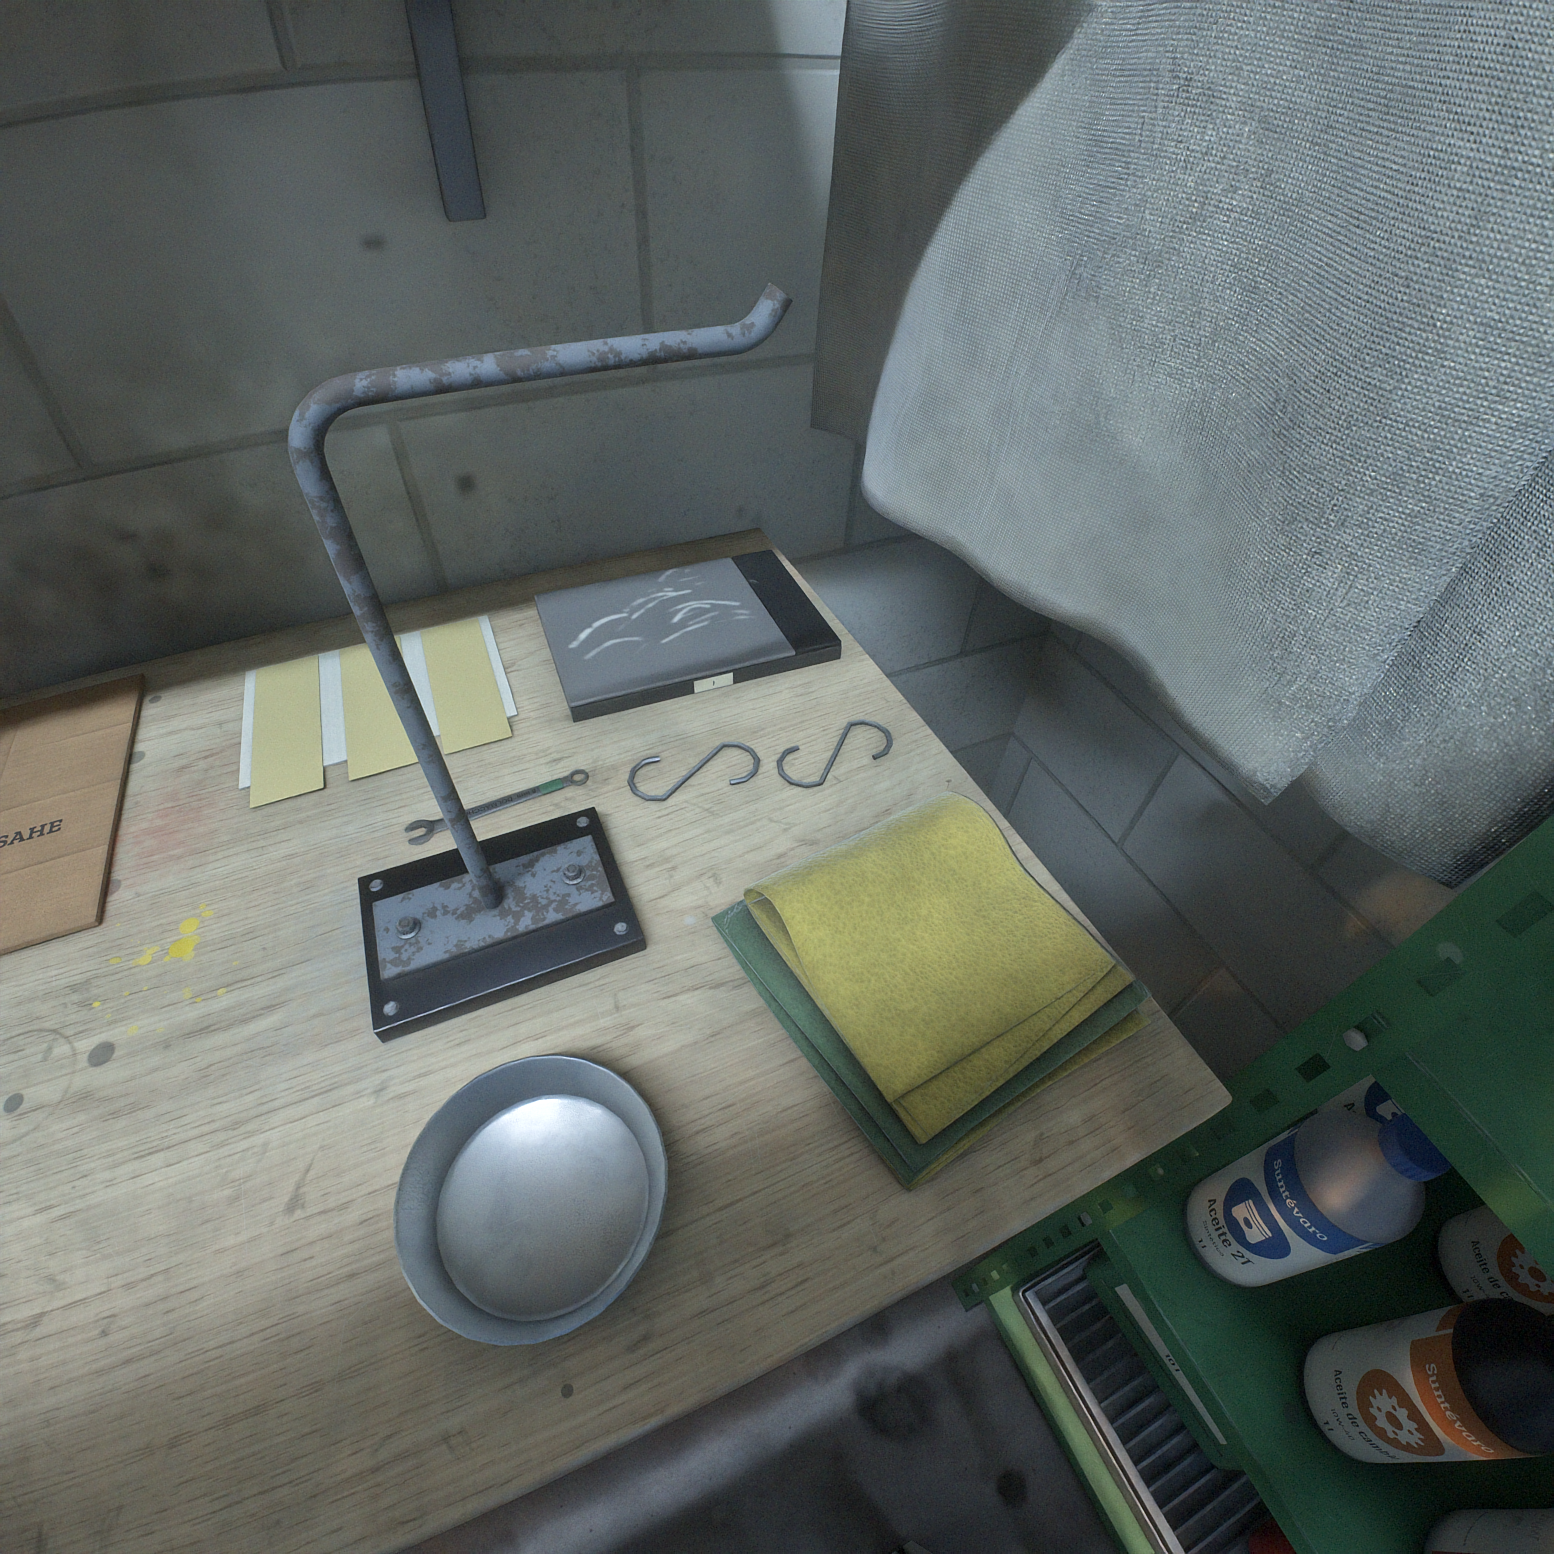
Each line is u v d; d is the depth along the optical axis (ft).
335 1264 0.982
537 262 1.623
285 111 1.262
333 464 1.732
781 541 2.453
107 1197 1.014
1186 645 1.089
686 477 2.152
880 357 1.552
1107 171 0.918
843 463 2.341
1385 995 1.082
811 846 1.509
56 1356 0.875
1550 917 0.849
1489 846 0.912
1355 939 2.440
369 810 1.529
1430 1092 1.059
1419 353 0.660
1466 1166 1.030
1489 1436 1.242
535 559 2.132
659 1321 0.960
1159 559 1.112
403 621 1.972
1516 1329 1.278
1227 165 0.787
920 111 1.217
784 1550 2.667
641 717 1.747
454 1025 1.227
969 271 1.162
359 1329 0.933
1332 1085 1.210
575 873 1.344
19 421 1.394
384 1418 0.870
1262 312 0.833
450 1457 0.848
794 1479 2.822
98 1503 0.777
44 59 1.052
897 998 1.197
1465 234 0.591
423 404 1.728
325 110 1.286
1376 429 0.721
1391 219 0.646
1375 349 0.693
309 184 1.355
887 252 1.421
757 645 1.852
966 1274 3.096
